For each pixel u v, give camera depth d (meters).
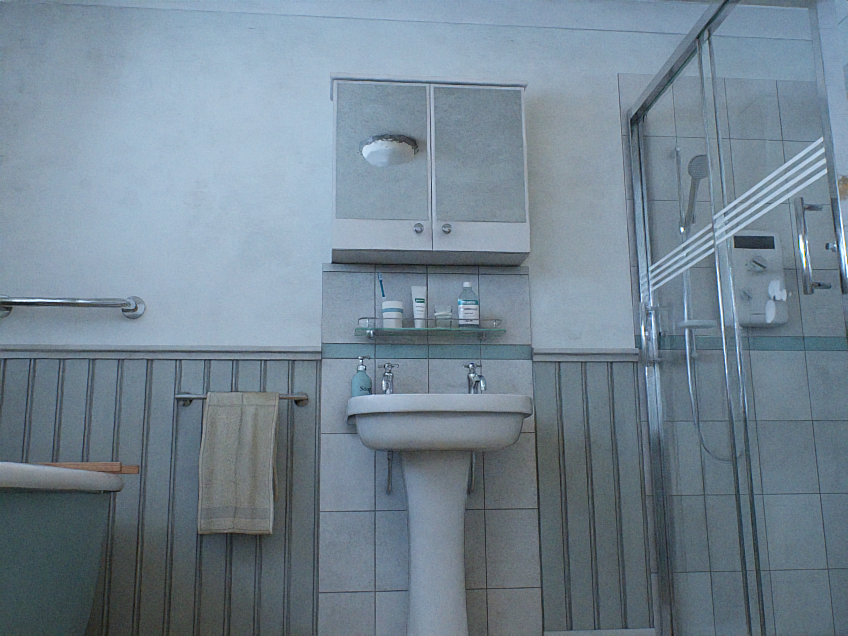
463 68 3.133
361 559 2.726
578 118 3.141
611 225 3.066
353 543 2.733
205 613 2.638
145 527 2.671
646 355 2.878
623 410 2.914
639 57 3.221
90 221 2.868
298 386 2.813
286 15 3.100
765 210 2.156
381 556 2.734
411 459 2.556
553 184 3.075
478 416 2.431
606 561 2.802
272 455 2.669
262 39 3.072
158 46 3.024
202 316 2.841
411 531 2.564
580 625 2.750
